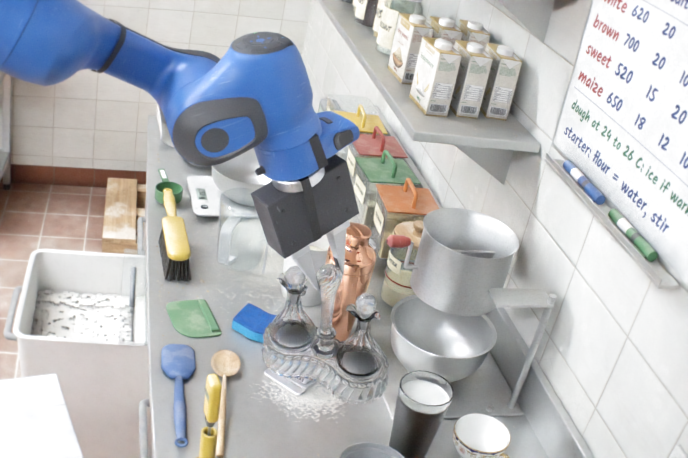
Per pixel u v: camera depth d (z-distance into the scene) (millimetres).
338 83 3019
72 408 1826
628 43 1222
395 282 1688
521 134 1542
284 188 1027
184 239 1675
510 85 1556
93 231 3419
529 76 1582
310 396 1421
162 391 1352
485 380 1545
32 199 3547
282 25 3585
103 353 1760
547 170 1500
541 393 1425
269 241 1085
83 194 3680
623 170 1230
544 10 1486
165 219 1731
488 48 1597
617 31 1252
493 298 1355
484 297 1385
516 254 1604
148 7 3396
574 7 1416
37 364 1740
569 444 1315
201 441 1161
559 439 1349
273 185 1049
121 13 3379
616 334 1250
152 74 984
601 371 1282
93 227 3447
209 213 1888
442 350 1590
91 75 3486
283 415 1364
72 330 1939
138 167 3767
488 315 1660
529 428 1447
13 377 2517
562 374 1401
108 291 2095
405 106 1551
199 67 978
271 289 1695
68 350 1737
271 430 1325
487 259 1341
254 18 3538
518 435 1424
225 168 2023
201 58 1004
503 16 1702
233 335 1533
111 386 1814
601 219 1220
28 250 3186
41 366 1745
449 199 1950
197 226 1861
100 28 877
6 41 768
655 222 1143
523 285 1568
